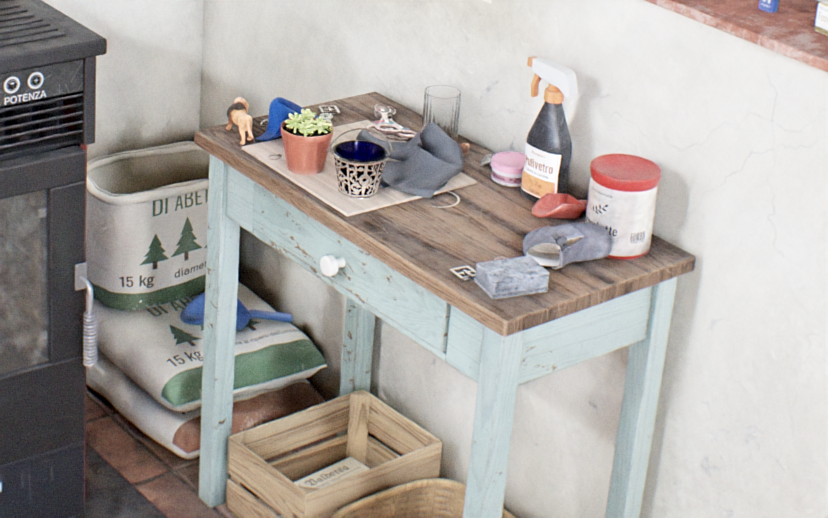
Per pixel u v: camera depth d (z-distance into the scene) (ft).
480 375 8.615
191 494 11.170
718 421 9.195
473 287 8.619
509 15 10.092
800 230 8.564
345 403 11.415
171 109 12.827
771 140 8.640
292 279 12.318
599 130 9.627
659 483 9.630
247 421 11.562
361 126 10.488
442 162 9.821
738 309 8.968
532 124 9.577
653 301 9.127
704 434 9.294
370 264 9.245
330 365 12.098
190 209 11.898
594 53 9.572
